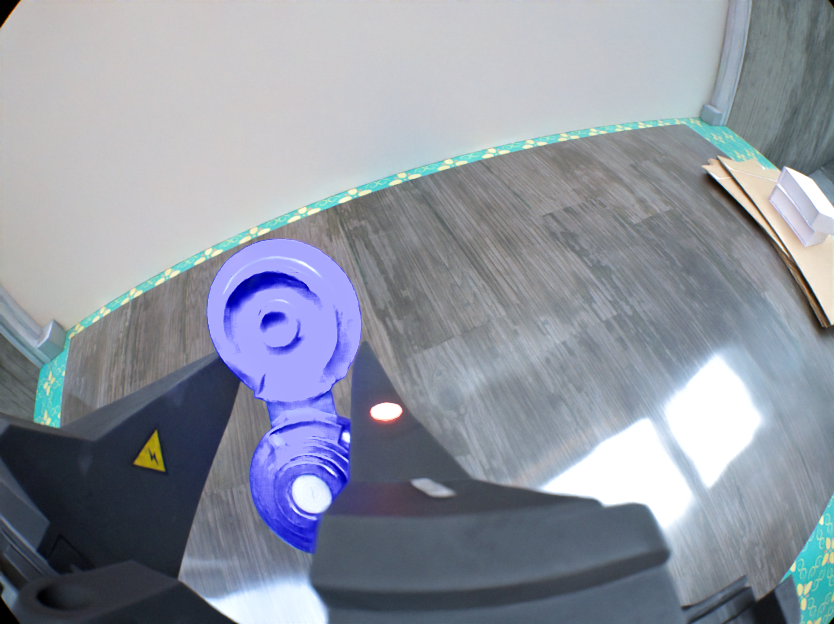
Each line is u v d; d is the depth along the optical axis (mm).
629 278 305
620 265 314
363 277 330
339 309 88
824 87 772
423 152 414
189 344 303
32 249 232
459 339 284
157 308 336
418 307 305
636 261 316
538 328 283
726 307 274
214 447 82
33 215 210
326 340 89
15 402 407
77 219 257
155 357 298
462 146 428
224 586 178
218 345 87
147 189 290
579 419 237
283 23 235
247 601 172
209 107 266
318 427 92
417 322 297
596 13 316
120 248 316
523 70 366
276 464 85
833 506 123
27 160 166
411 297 312
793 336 242
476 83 363
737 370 236
